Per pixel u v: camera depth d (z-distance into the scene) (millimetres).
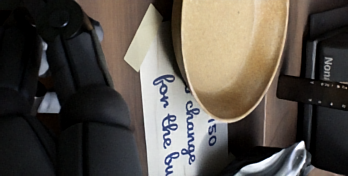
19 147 109
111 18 267
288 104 484
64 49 127
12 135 111
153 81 305
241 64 384
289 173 392
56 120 271
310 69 486
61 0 134
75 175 106
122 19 275
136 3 282
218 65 357
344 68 464
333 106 423
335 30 531
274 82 450
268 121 453
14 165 106
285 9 388
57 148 112
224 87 367
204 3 330
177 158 340
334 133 485
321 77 481
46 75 185
